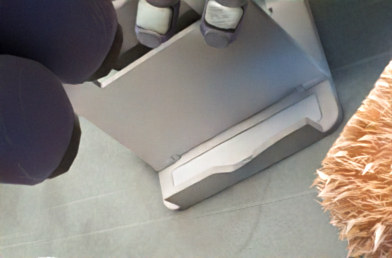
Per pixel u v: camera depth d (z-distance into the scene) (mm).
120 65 359
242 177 359
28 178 84
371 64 338
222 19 268
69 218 426
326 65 348
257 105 357
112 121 363
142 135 371
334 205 240
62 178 439
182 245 373
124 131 368
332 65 351
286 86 348
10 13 91
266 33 326
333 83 346
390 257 229
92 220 415
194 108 358
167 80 345
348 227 233
